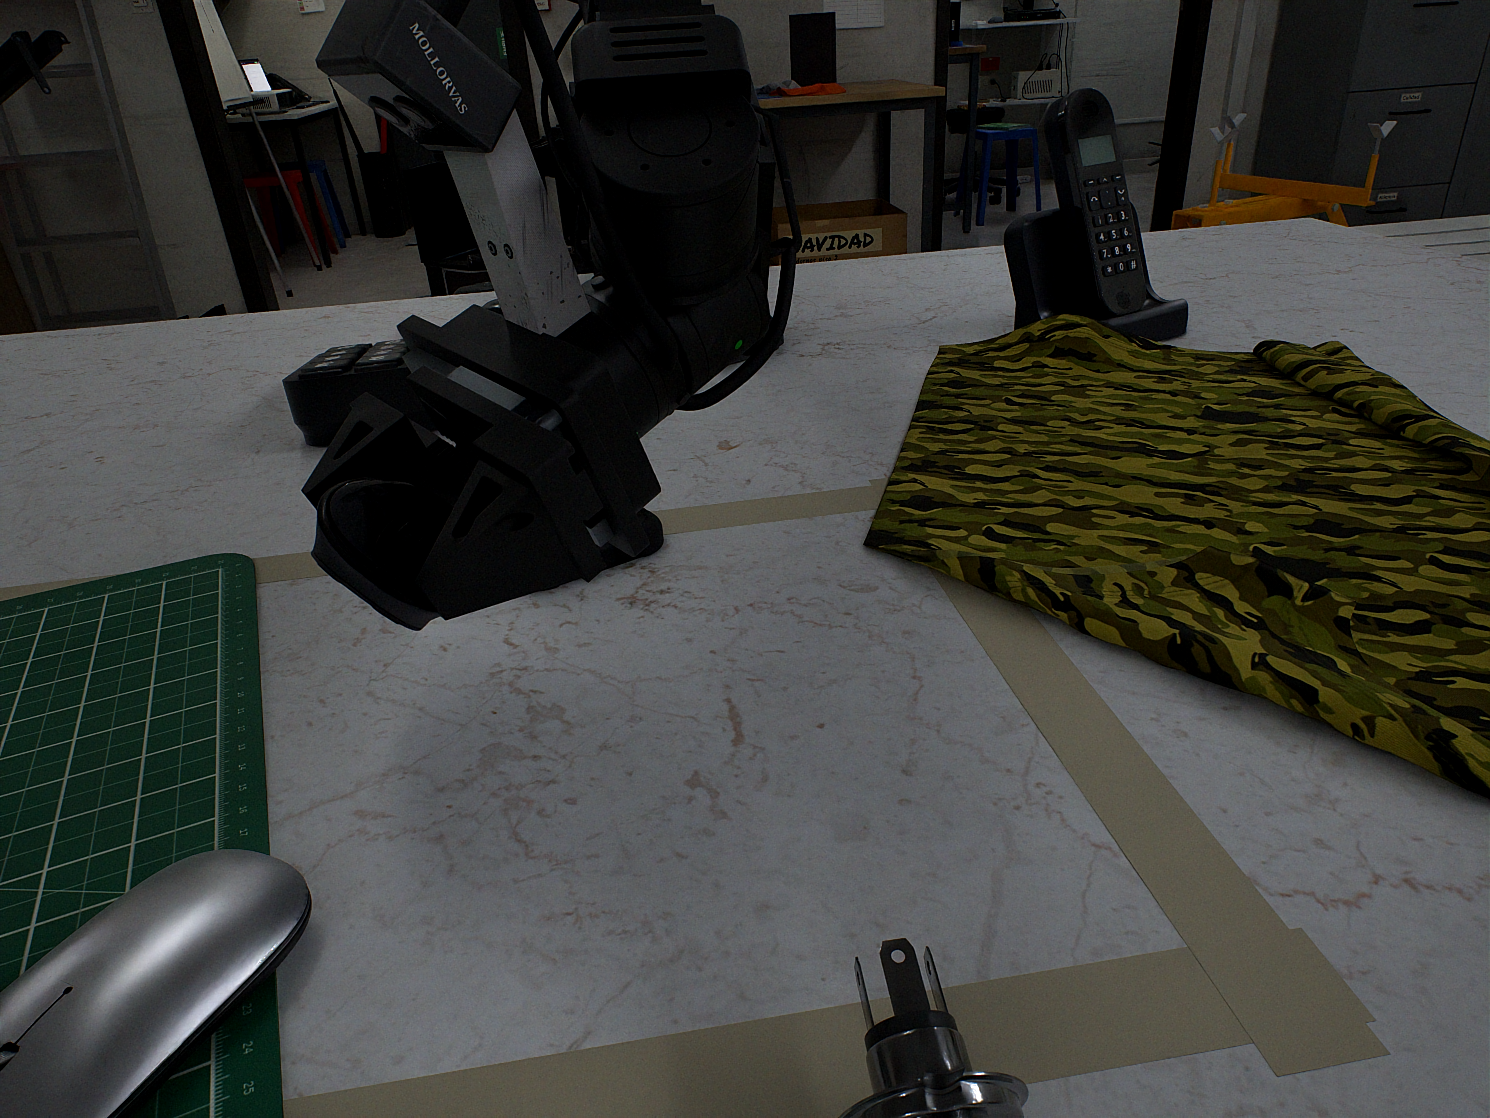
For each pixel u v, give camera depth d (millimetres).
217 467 635
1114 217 732
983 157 5127
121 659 433
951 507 519
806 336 822
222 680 414
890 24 3517
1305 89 3572
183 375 824
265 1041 262
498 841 326
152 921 271
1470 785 316
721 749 360
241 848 326
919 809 328
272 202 5553
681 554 495
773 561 483
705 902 298
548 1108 244
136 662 430
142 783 358
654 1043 257
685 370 367
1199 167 3899
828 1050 253
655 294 337
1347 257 954
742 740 364
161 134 3373
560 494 287
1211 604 419
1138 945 276
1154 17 6138
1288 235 1053
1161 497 516
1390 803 318
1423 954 268
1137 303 747
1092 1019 256
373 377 640
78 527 565
